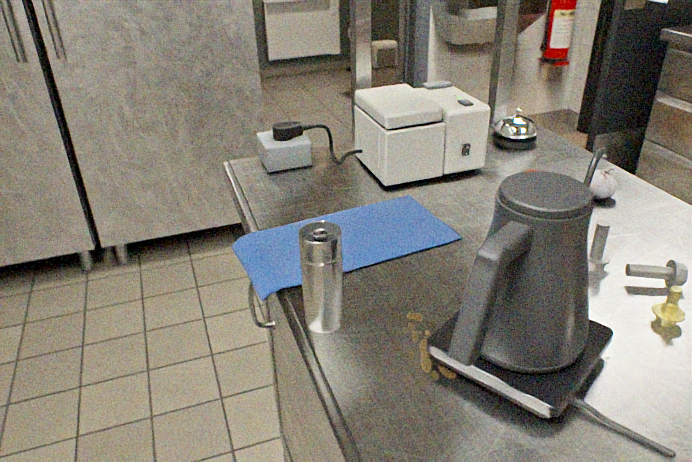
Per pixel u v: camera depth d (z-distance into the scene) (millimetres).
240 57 2098
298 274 741
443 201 914
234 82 2134
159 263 2417
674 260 696
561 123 3717
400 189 954
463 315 472
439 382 579
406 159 939
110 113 2040
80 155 2074
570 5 3141
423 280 730
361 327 654
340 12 4756
